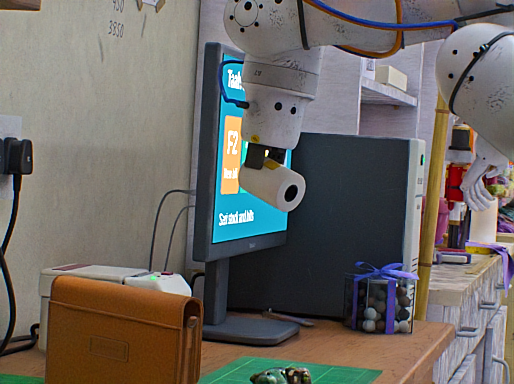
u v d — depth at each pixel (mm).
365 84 2400
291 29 1237
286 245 2114
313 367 1609
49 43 1751
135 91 2090
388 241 2075
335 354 1747
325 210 2098
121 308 1292
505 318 3829
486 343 3340
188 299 1238
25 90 1688
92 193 1939
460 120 4707
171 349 1240
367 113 3130
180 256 2379
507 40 1096
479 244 3350
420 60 3098
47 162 1771
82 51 1865
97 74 1926
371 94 2660
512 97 1076
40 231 1764
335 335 1933
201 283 2377
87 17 1874
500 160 2836
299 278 2110
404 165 2067
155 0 2147
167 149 2266
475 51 1097
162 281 1567
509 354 5043
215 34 2384
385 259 2076
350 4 1208
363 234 2084
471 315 2871
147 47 2131
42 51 1731
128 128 2070
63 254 1847
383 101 2943
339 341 1873
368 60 2548
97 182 1955
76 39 1841
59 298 1359
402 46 1264
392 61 3114
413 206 2066
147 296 1270
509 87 1078
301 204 2107
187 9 2323
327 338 1896
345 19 1171
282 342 1827
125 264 2098
